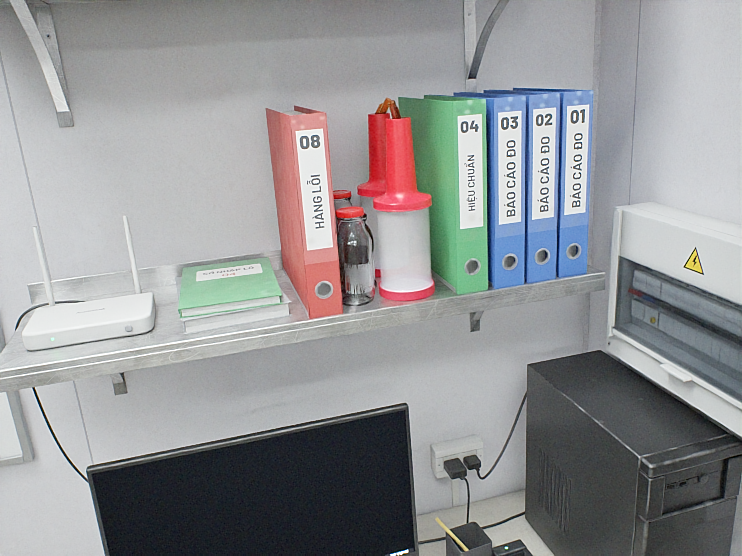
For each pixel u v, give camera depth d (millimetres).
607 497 1144
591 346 1533
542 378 1316
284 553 1185
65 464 1286
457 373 1478
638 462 1041
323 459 1162
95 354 945
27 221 1142
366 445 1179
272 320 1029
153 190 1186
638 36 1222
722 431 1088
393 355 1420
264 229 1263
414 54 1247
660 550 1068
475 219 1057
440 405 1490
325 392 1400
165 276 1232
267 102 1197
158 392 1297
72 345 983
